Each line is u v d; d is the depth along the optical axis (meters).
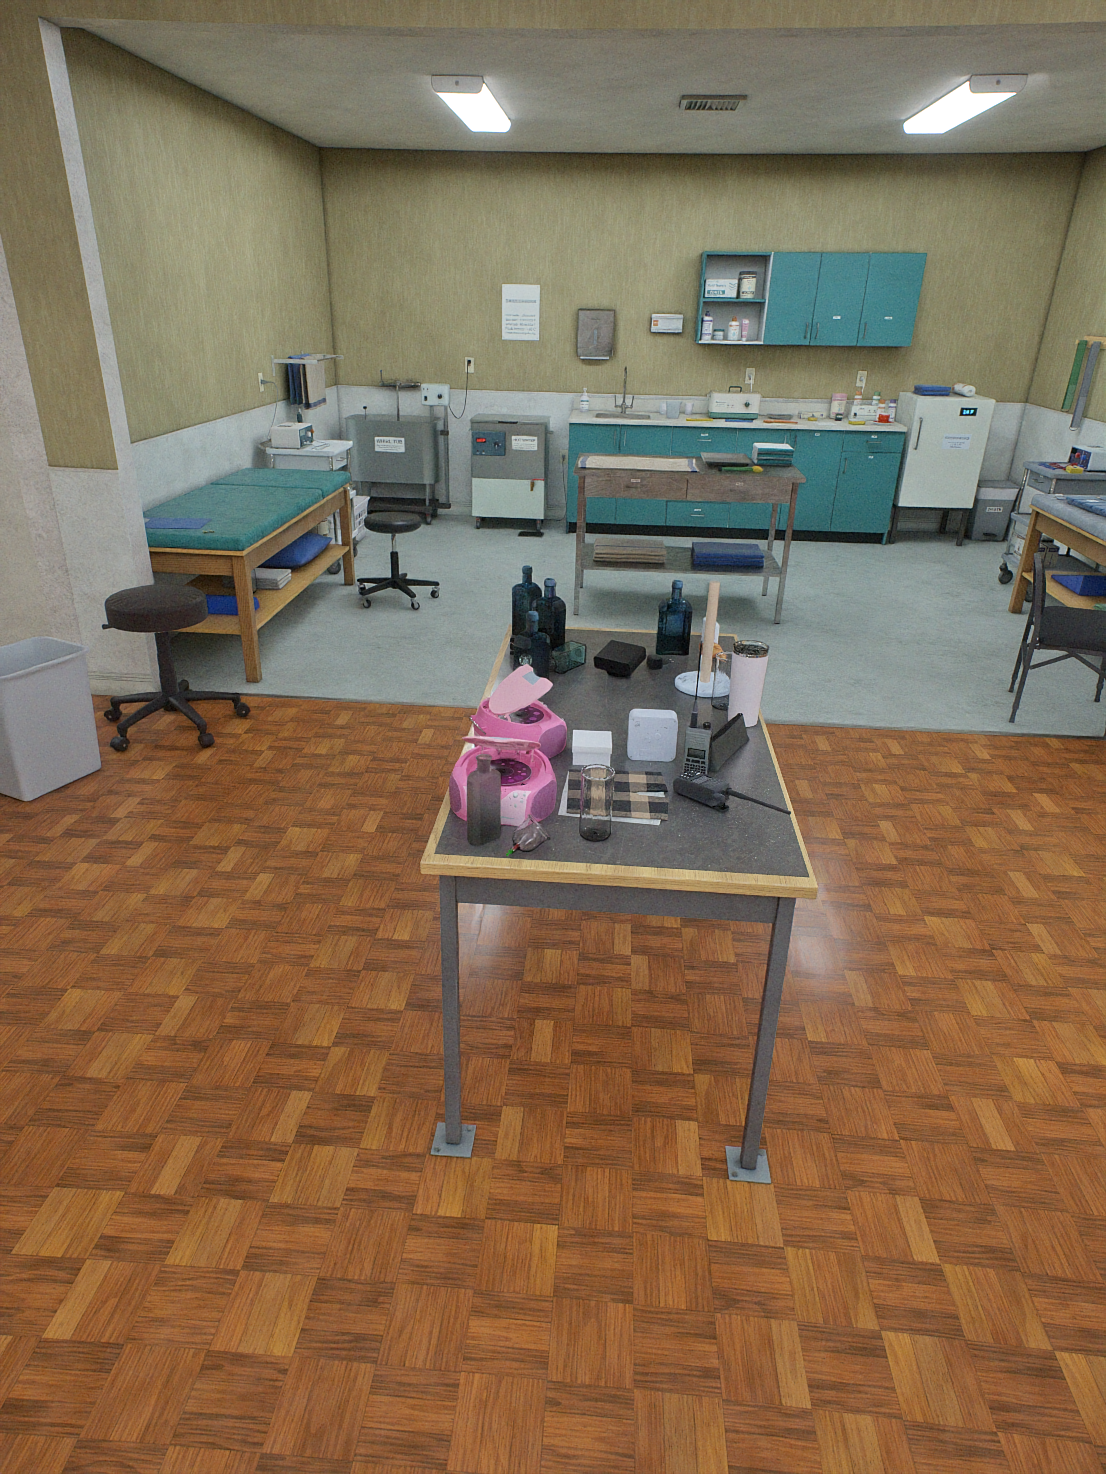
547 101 5.427
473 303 7.764
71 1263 1.909
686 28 3.321
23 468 4.133
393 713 4.405
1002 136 6.404
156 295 4.986
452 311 7.801
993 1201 2.083
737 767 2.234
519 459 7.661
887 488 7.503
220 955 2.776
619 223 7.452
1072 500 5.482
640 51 4.302
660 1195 2.069
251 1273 1.892
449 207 7.502
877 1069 2.423
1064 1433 1.674
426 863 1.833
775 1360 1.763
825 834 3.483
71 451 4.086
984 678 4.985
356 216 7.581
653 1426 1.657
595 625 5.667
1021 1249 1.982
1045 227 7.255
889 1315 1.846
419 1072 2.375
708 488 5.466
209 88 5.399
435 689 4.687
